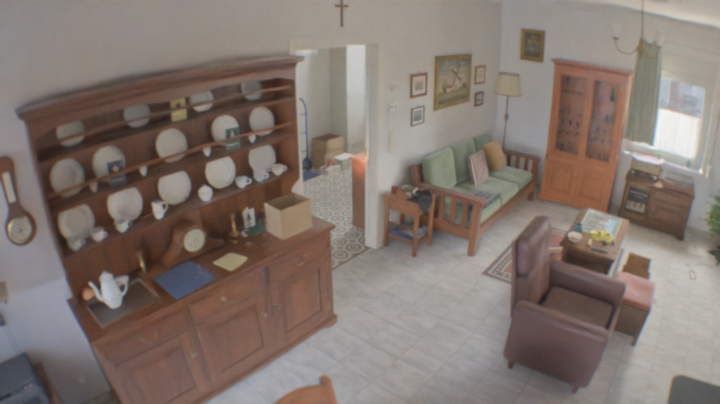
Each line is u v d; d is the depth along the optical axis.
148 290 2.214
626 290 2.900
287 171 3.040
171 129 2.402
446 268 4.132
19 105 1.647
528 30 5.393
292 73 2.780
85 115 1.788
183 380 2.310
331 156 6.779
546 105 5.605
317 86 6.621
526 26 5.419
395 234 4.481
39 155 1.772
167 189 2.464
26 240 1.787
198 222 2.727
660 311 3.186
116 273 2.306
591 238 3.640
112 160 2.055
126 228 2.158
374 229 4.434
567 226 4.887
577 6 4.797
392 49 3.902
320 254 3.023
